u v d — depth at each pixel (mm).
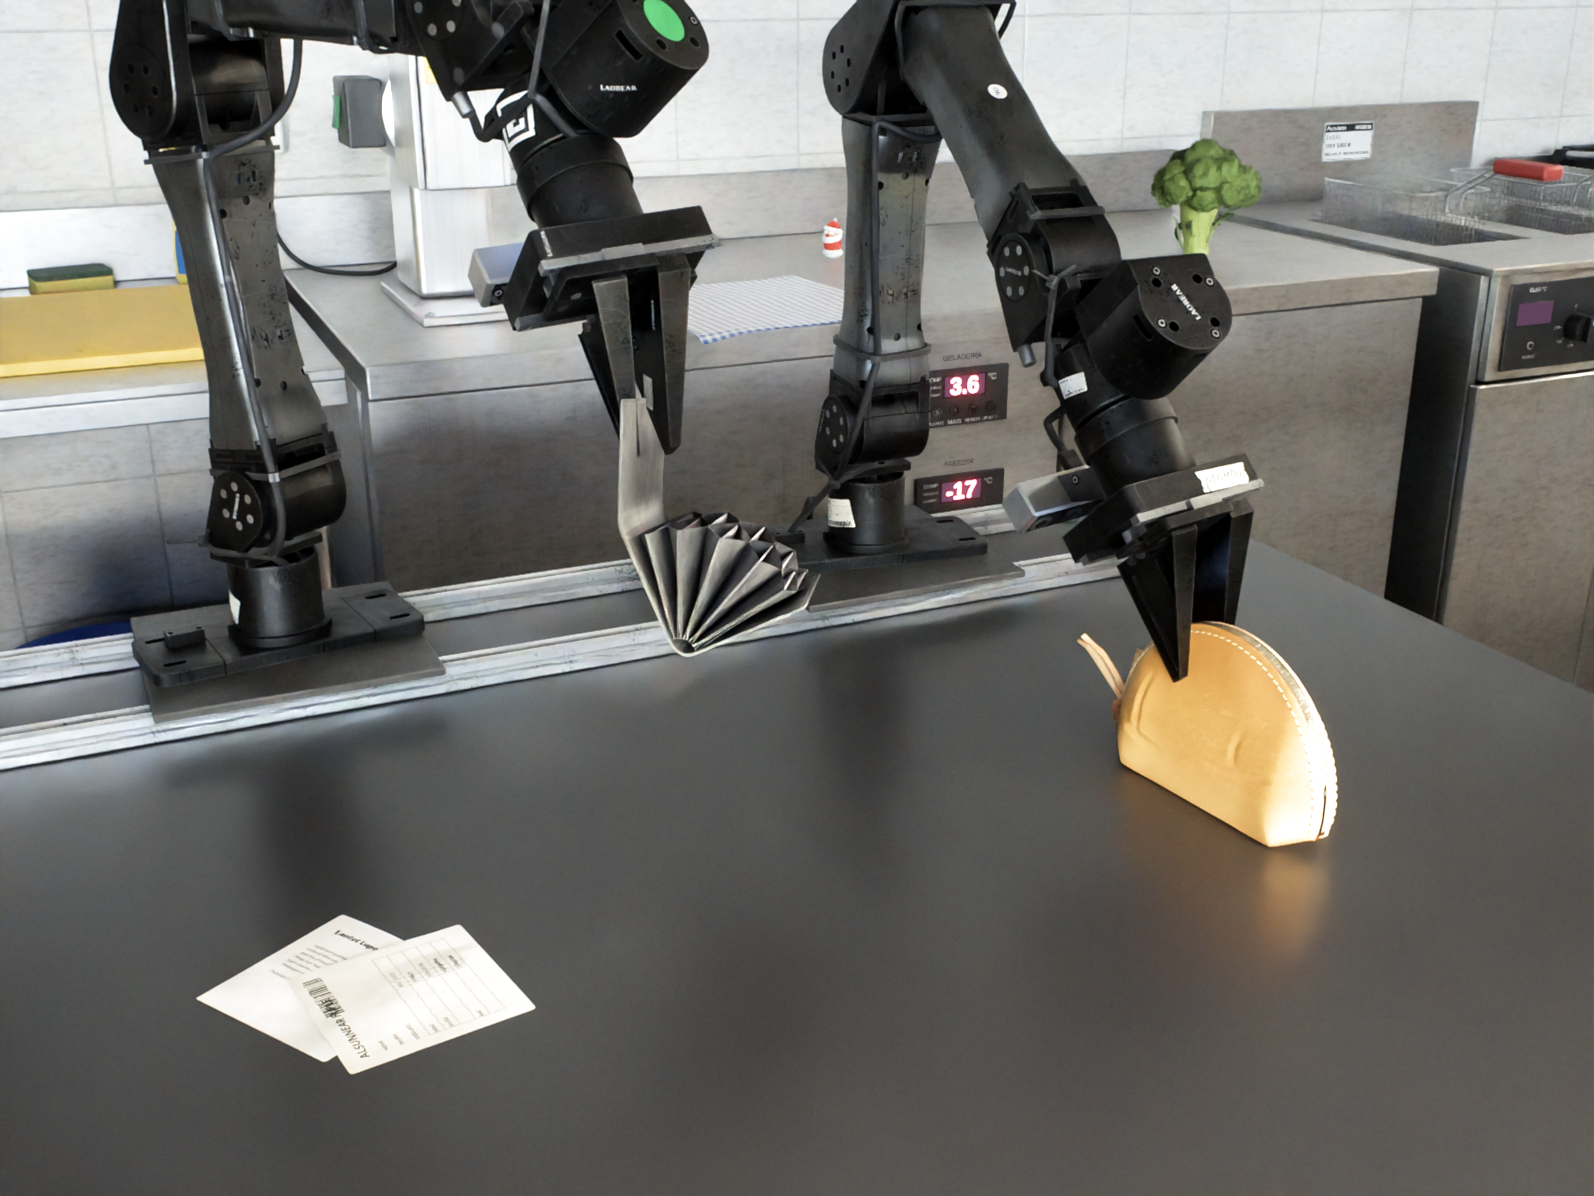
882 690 1177
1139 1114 748
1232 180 2396
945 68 1099
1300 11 2940
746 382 2035
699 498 2059
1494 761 1075
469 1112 749
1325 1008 823
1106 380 986
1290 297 2301
